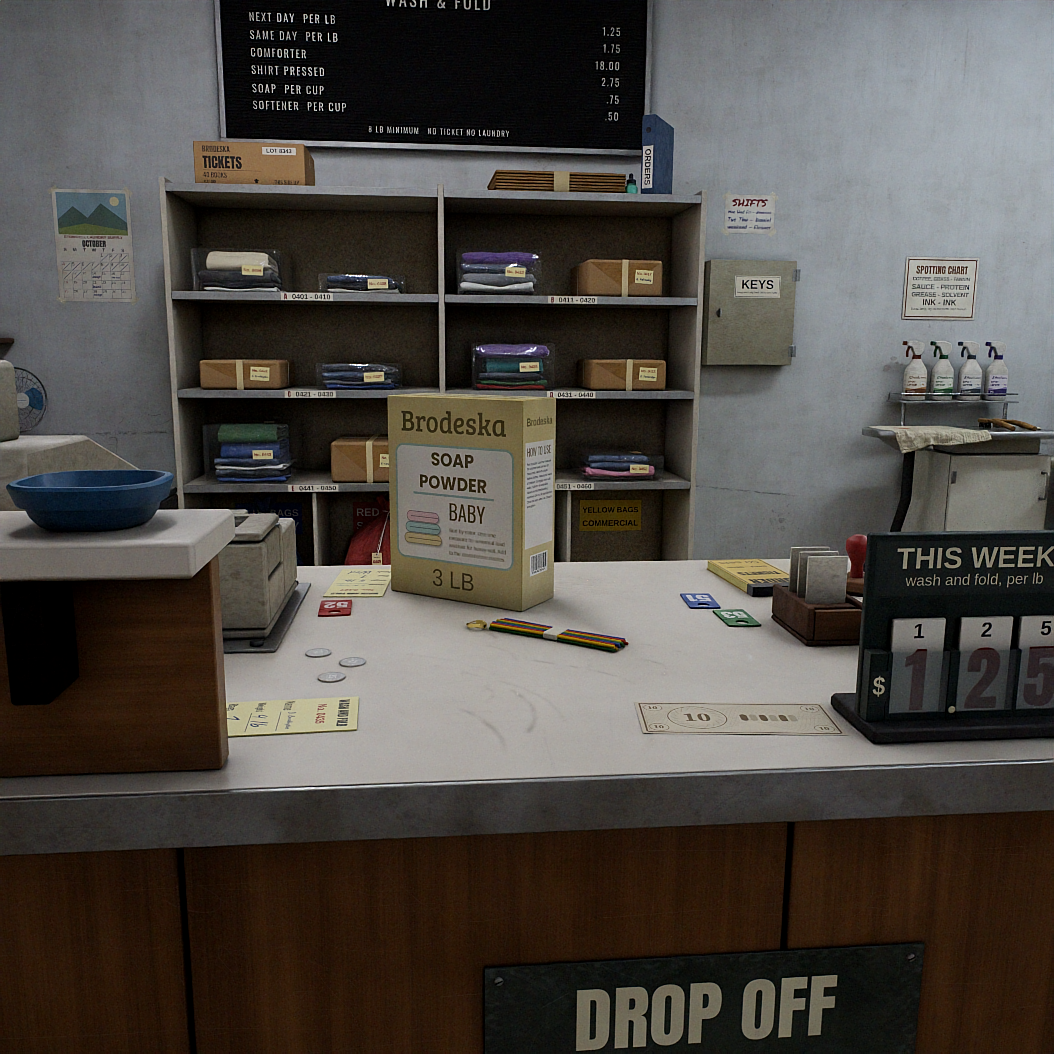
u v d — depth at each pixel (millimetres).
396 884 673
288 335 3936
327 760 664
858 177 4059
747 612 1053
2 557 547
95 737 633
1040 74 4056
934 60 4001
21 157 3724
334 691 799
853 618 930
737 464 4236
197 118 3761
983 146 4087
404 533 1114
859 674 717
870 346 4198
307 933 673
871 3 3934
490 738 704
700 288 3630
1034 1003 745
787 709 764
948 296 4188
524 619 1019
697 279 3634
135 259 3833
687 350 3789
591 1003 702
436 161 3878
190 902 660
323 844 662
